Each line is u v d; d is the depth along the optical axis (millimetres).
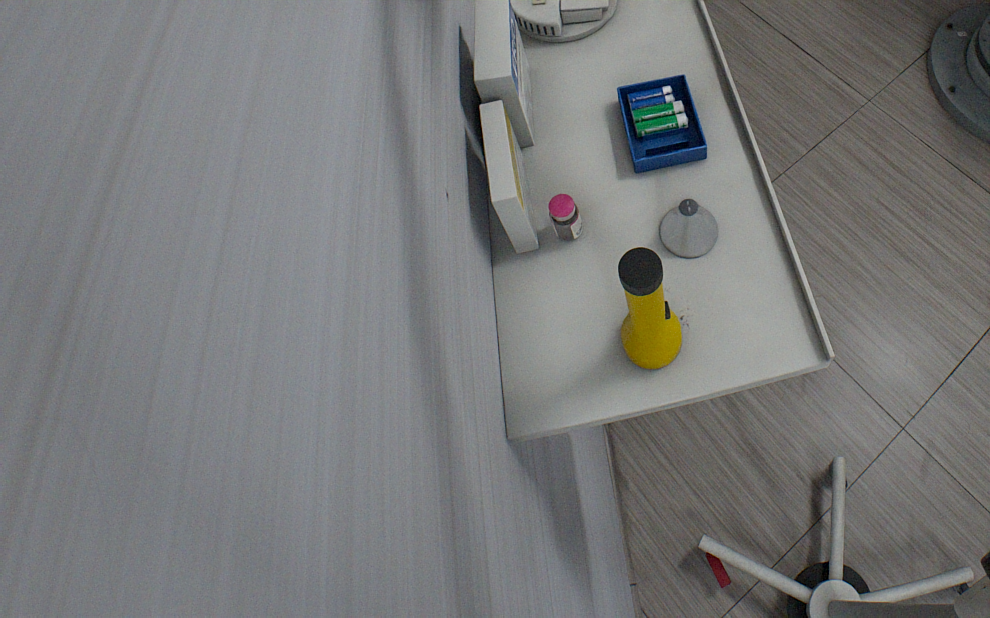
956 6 2122
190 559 130
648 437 1299
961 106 1795
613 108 674
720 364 499
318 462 199
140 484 123
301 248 228
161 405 136
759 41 2047
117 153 143
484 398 432
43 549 95
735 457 1267
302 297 219
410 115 411
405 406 289
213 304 167
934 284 1501
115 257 134
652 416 1329
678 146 635
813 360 498
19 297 106
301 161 244
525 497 476
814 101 1885
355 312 261
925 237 1585
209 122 186
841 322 1452
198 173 175
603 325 523
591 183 615
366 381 254
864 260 1553
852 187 1691
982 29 1863
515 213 520
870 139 1789
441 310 384
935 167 1719
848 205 1656
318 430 205
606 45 732
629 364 501
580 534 684
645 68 708
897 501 1192
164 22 172
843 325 1447
